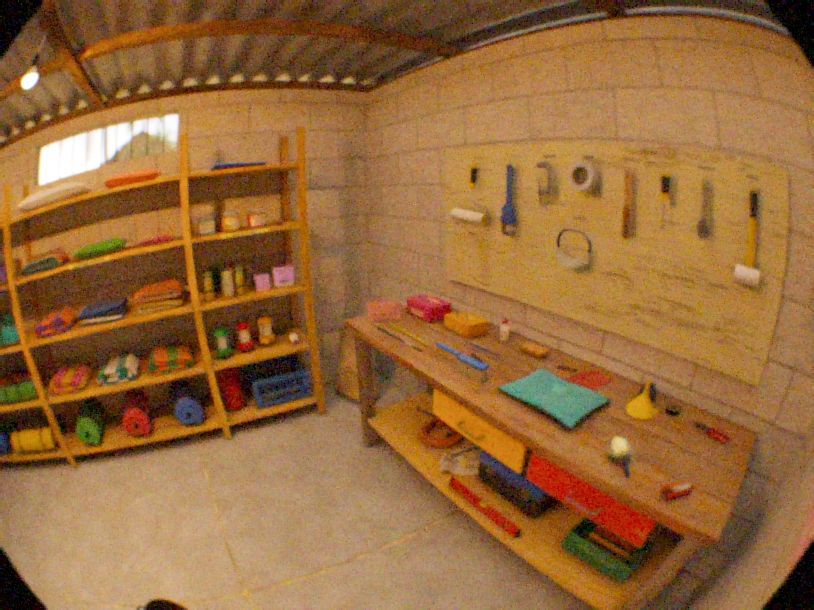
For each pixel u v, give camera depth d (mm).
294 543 1484
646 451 889
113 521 1293
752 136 671
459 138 1919
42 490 1208
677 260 1062
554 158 1432
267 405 2435
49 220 1531
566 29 1162
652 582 659
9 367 1430
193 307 1954
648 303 1198
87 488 1452
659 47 850
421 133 2182
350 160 2703
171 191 2049
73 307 1785
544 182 1509
